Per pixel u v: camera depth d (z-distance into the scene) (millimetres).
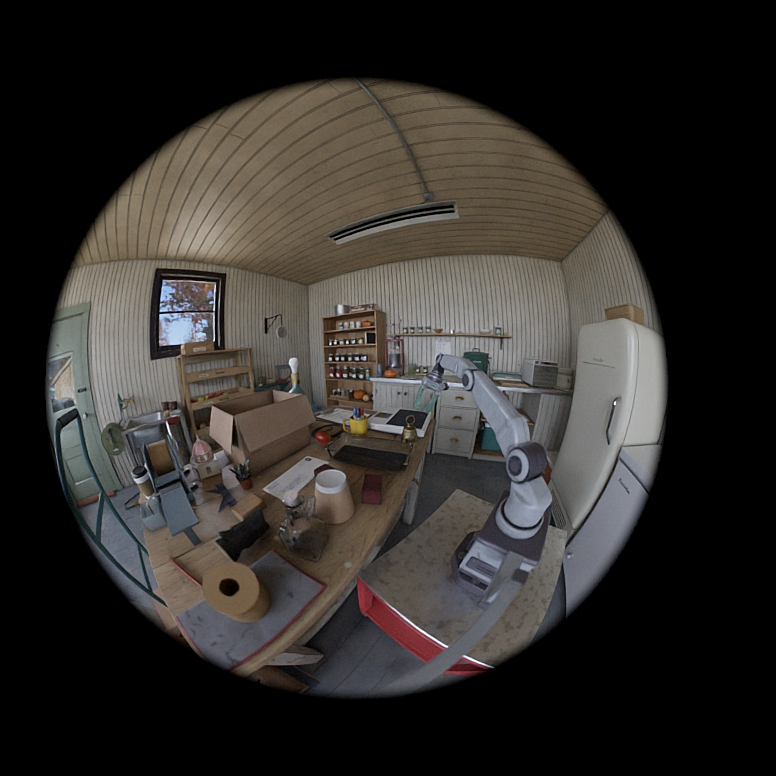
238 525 273
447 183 751
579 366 712
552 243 894
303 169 674
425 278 2268
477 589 213
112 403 830
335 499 374
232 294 2097
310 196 999
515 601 133
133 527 490
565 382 1234
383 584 314
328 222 1426
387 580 326
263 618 120
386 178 815
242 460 539
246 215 1046
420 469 1023
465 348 2210
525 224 866
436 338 2390
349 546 313
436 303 2279
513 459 283
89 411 522
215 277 1797
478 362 1763
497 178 501
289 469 602
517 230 1015
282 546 298
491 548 221
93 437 543
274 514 393
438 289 2220
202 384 1908
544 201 445
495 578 148
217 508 368
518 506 231
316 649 252
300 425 687
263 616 124
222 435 520
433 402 748
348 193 1005
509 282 1674
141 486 267
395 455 681
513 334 1817
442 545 414
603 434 397
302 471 595
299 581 216
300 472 589
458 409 1864
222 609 90
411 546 434
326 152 539
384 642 302
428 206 942
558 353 1487
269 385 2610
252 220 1148
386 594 281
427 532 479
